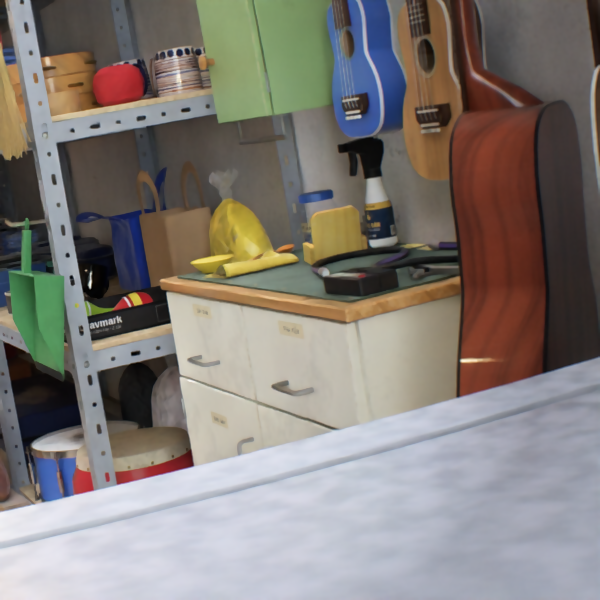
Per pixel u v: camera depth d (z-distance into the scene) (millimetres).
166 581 410
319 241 2258
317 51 2323
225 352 2255
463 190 1506
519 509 404
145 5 3479
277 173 2866
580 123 1780
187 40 3234
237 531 447
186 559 428
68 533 484
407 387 1791
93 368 2632
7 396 3546
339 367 1818
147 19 3486
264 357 2085
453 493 437
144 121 2651
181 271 3058
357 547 404
